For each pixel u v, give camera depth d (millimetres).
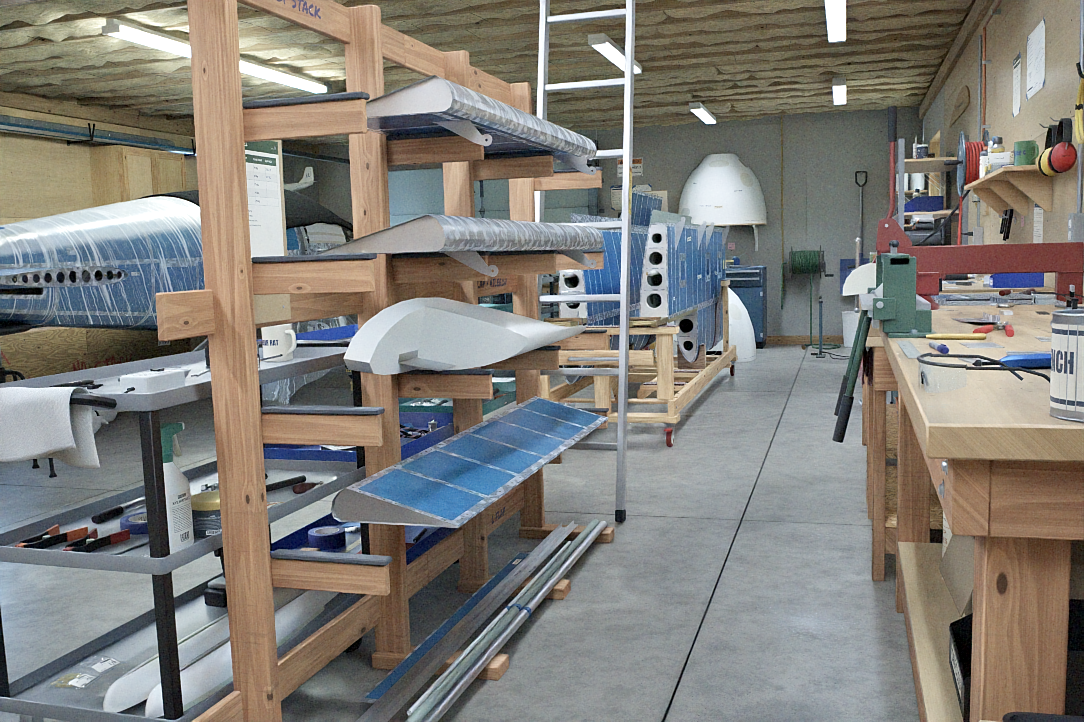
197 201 6457
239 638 2039
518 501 3801
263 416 2005
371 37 2486
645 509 4236
